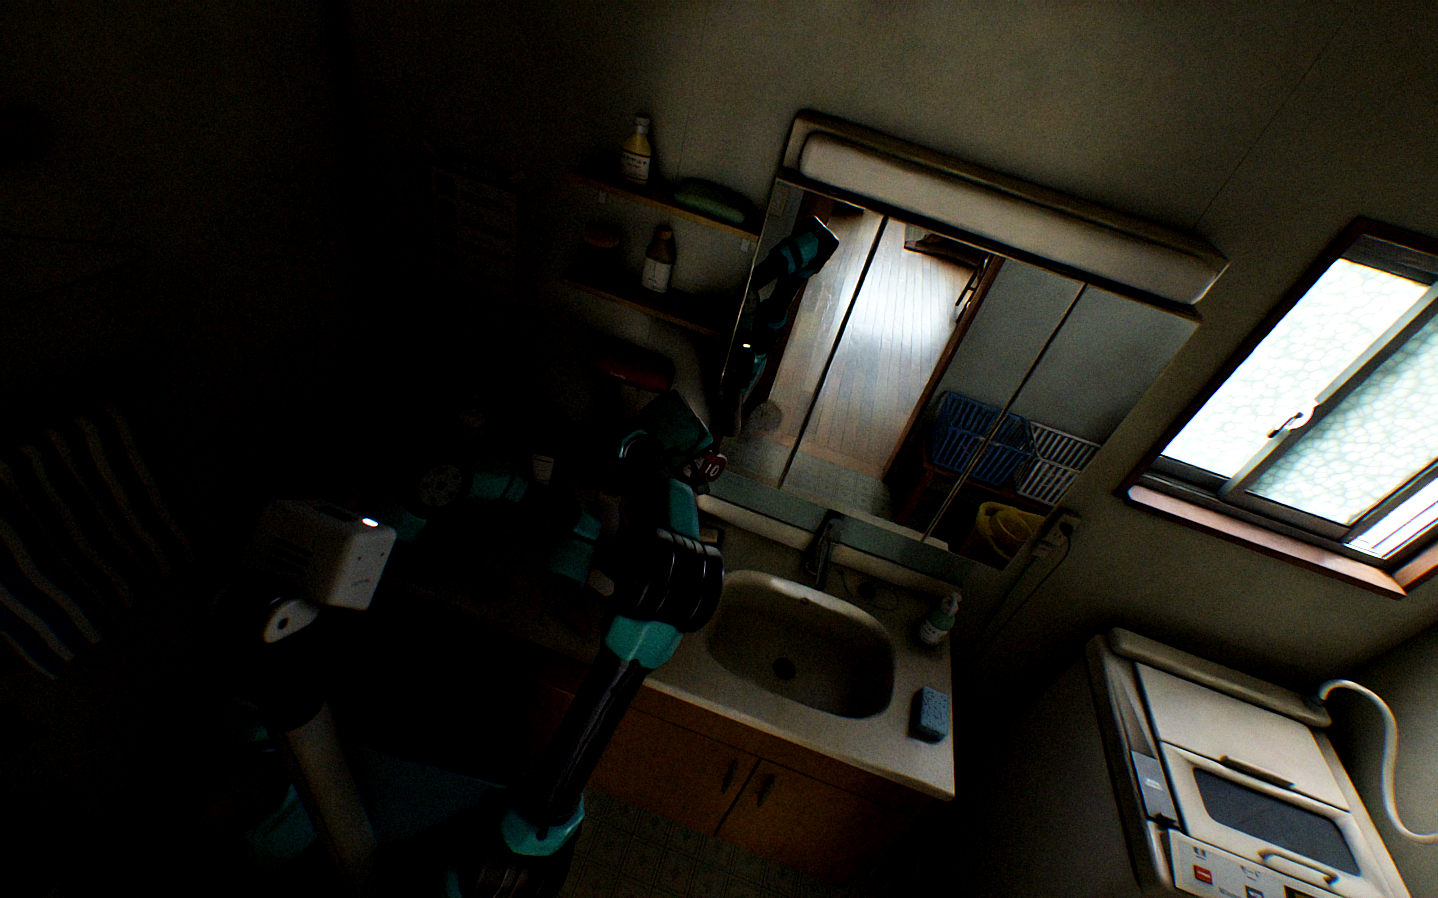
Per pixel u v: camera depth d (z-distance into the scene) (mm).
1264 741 1381
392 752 1828
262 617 487
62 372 1005
